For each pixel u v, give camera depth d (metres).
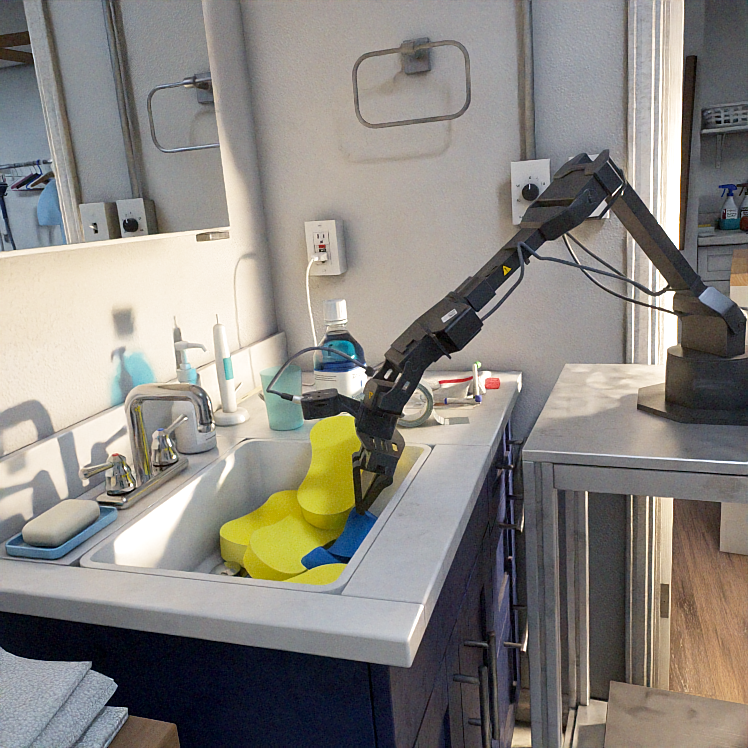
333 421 1.069
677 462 0.844
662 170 1.272
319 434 1.053
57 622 0.734
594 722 1.420
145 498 0.937
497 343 1.447
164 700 0.714
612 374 1.239
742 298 2.094
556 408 1.075
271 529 0.947
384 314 1.508
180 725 0.715
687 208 3.460
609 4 1.232
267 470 1.146
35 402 0.913
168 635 0.689
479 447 1.022
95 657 0.729
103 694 0.586
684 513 2.588
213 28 1.336
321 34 1.401
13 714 0.530
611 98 1.268
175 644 0.689
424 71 1.355
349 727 0.647
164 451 1.002
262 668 0.662
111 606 0.687
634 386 1.156
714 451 0.856
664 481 0.858
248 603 0.664
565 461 0.897
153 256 1.155
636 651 1.504
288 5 1.407
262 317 1.524
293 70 1.436
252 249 1.482
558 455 0.898
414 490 0.890
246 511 1.133
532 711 1.008
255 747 0.691
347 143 1.439
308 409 0.857
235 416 1.227
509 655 1.476
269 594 0.677
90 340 1.012
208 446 1.103
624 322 1.358
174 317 1.211
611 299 1.355
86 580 0.733
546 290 1.389
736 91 3.798
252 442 1.138
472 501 0.879
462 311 0.834
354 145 1.436
